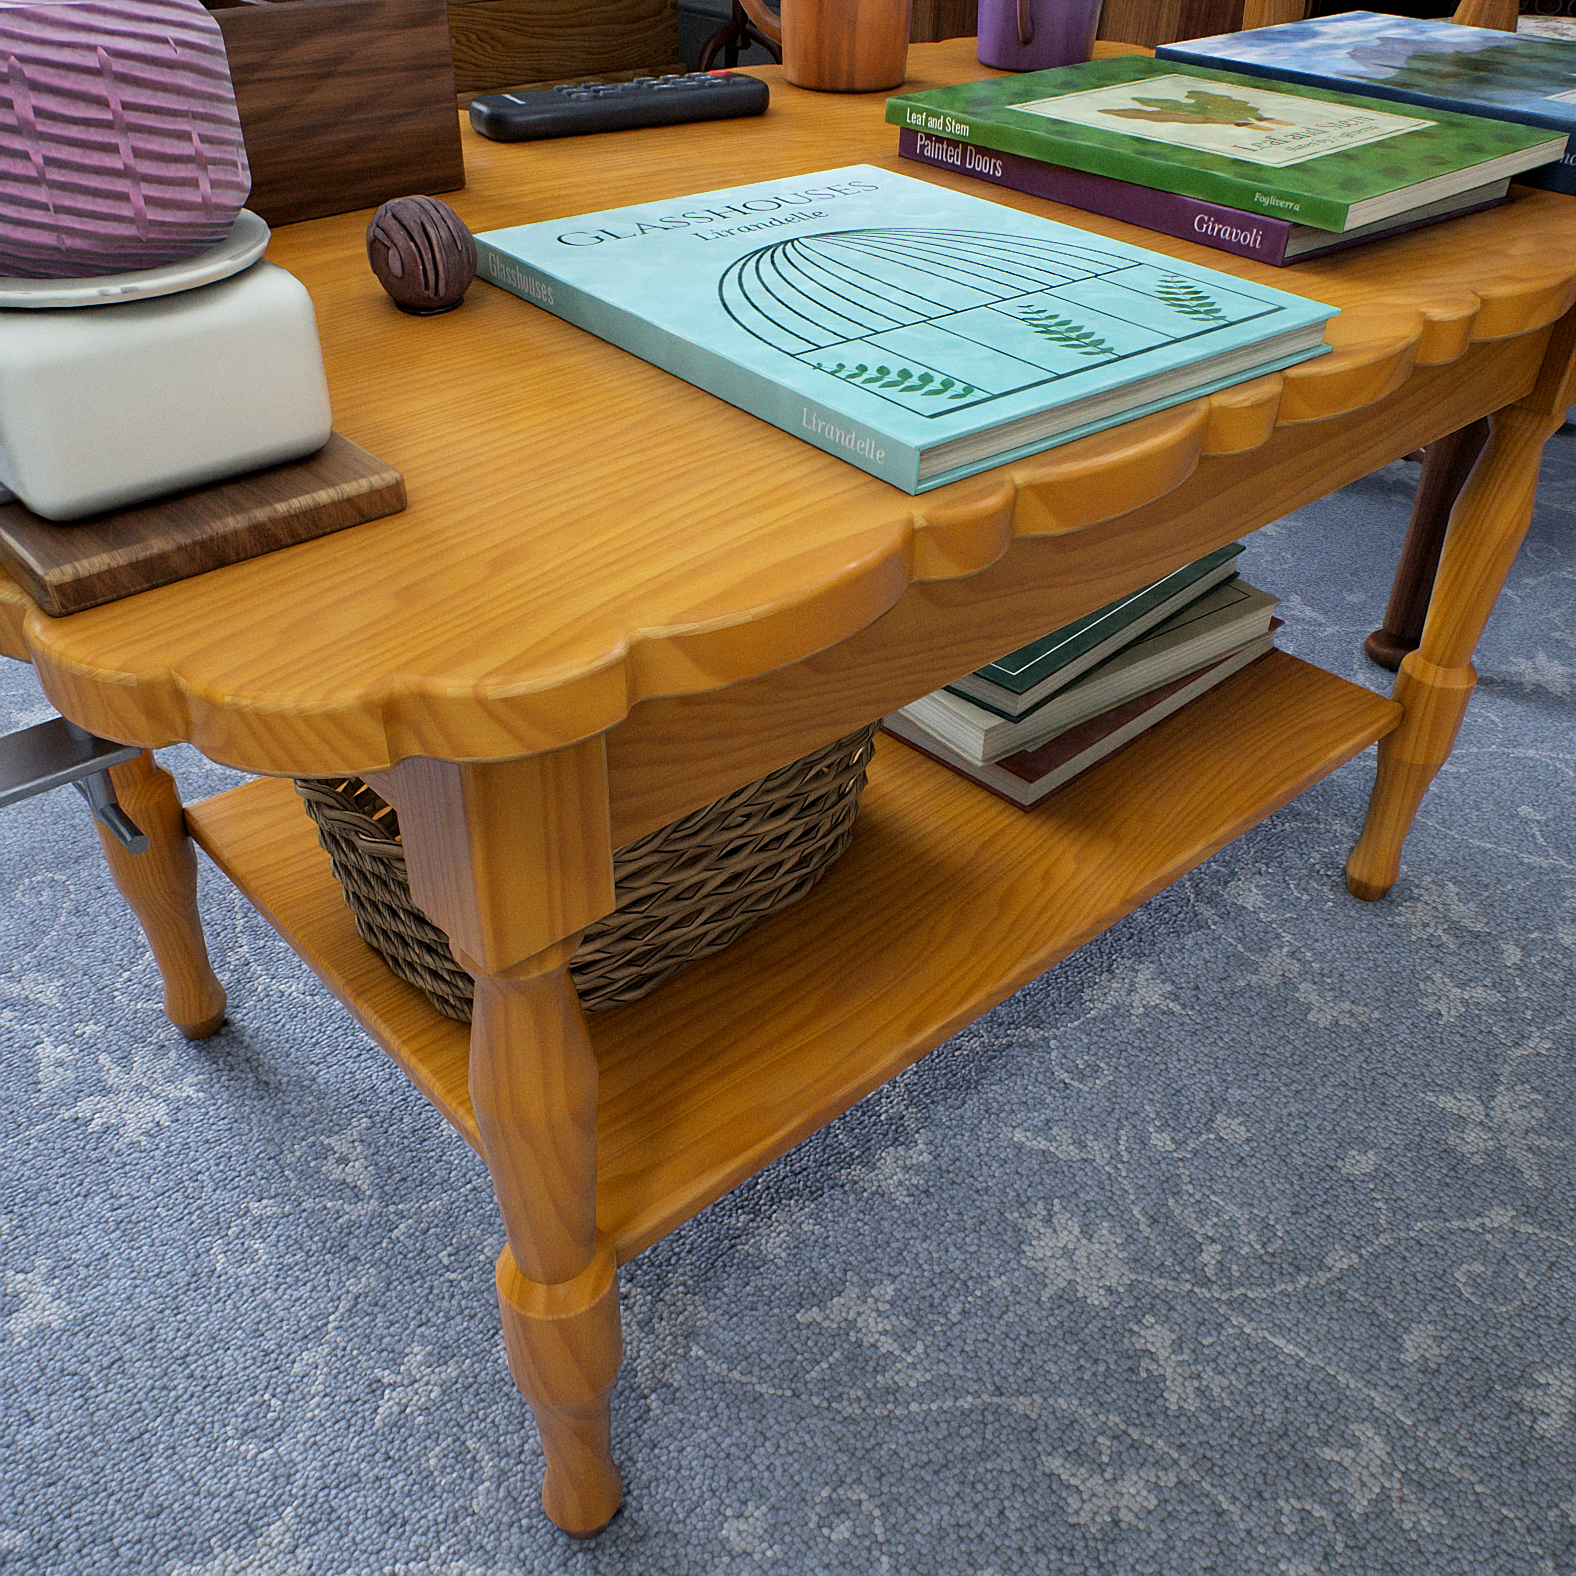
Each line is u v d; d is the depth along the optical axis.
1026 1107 0.892
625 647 0.357
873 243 0.578
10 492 0.374
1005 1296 0.783
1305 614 1.402
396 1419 0.720
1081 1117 0.886
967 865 0.814
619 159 0.747
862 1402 0.732
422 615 0.363
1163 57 0.855
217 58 0.353
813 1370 0.746
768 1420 0.723
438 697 0.339
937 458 0.428
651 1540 0.674
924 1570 0.666
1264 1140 0.874
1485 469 0.865
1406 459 1.276
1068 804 0.863
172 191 0.347
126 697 0.343
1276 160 0.646
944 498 0.424
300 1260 0.793
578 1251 0.547
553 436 0.455
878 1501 0.691
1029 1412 0.729
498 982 0.454
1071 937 0.771
